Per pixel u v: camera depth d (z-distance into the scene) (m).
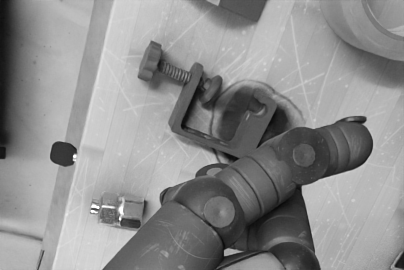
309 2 0.397
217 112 0.427
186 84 0.405
